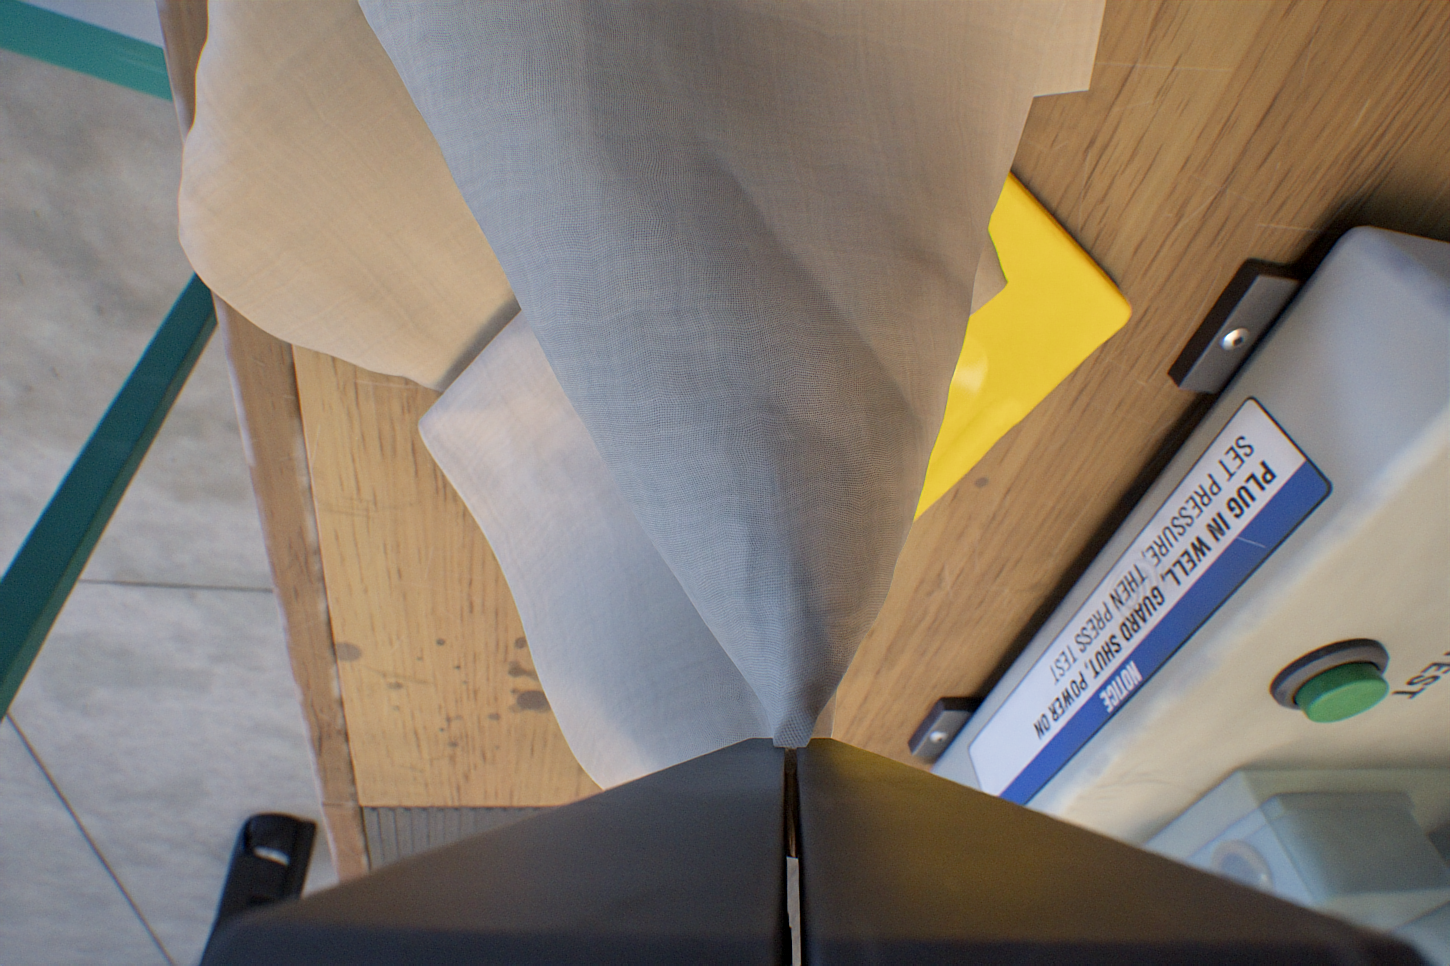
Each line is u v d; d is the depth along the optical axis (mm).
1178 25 188
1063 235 208
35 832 2115
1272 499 233
